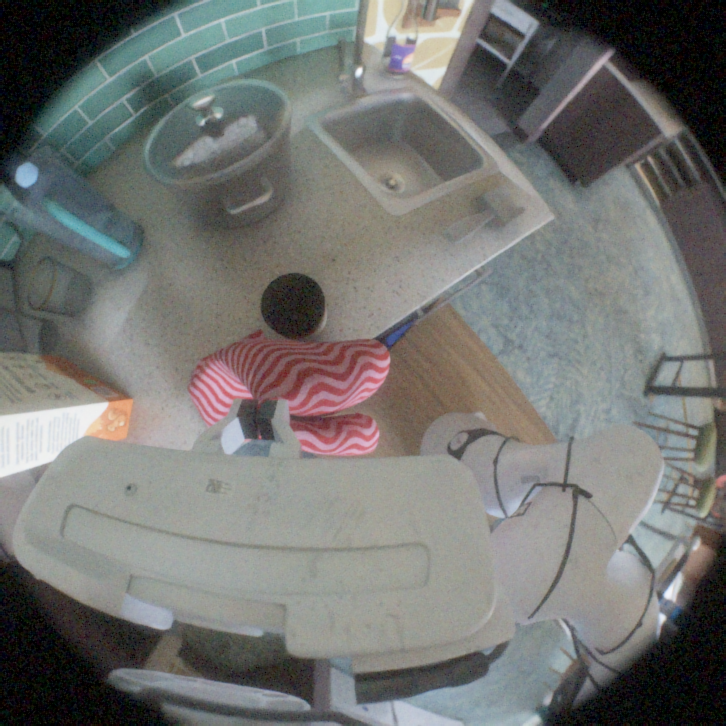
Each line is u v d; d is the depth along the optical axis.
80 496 0.066
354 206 0.344
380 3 0.269
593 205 1.462
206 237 0.324
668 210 1.411
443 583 0.064
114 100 0.214
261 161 0.222
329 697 0.860
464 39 0.418
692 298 1.630
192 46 0.215
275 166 0.250
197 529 0.071
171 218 0.319
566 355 1.371
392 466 0.102
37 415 0.145
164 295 0.317
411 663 0.050
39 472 0.218
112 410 0.265
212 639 1.110
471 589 0.061
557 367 1.361
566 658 1.381
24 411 0.130
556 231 1.398
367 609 0.057
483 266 1.329
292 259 0.335
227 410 0.303
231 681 1.016
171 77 0.251
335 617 0.055
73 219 0.149
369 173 0.487
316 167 0.341
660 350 1.505
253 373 0.179
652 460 0.157
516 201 0.372
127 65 0.172
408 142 0.491
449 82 0.612
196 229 0.323
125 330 0.309
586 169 1.243
